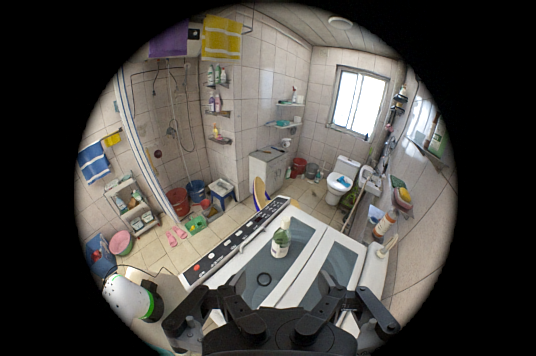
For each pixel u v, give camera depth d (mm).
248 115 1392
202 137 1783
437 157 256
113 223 1149
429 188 335
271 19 822
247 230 493
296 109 2050
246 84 1158
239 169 1694
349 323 239
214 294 97
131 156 1126
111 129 818
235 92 1122
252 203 2022
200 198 1908
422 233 294
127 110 634
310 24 848
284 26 975
